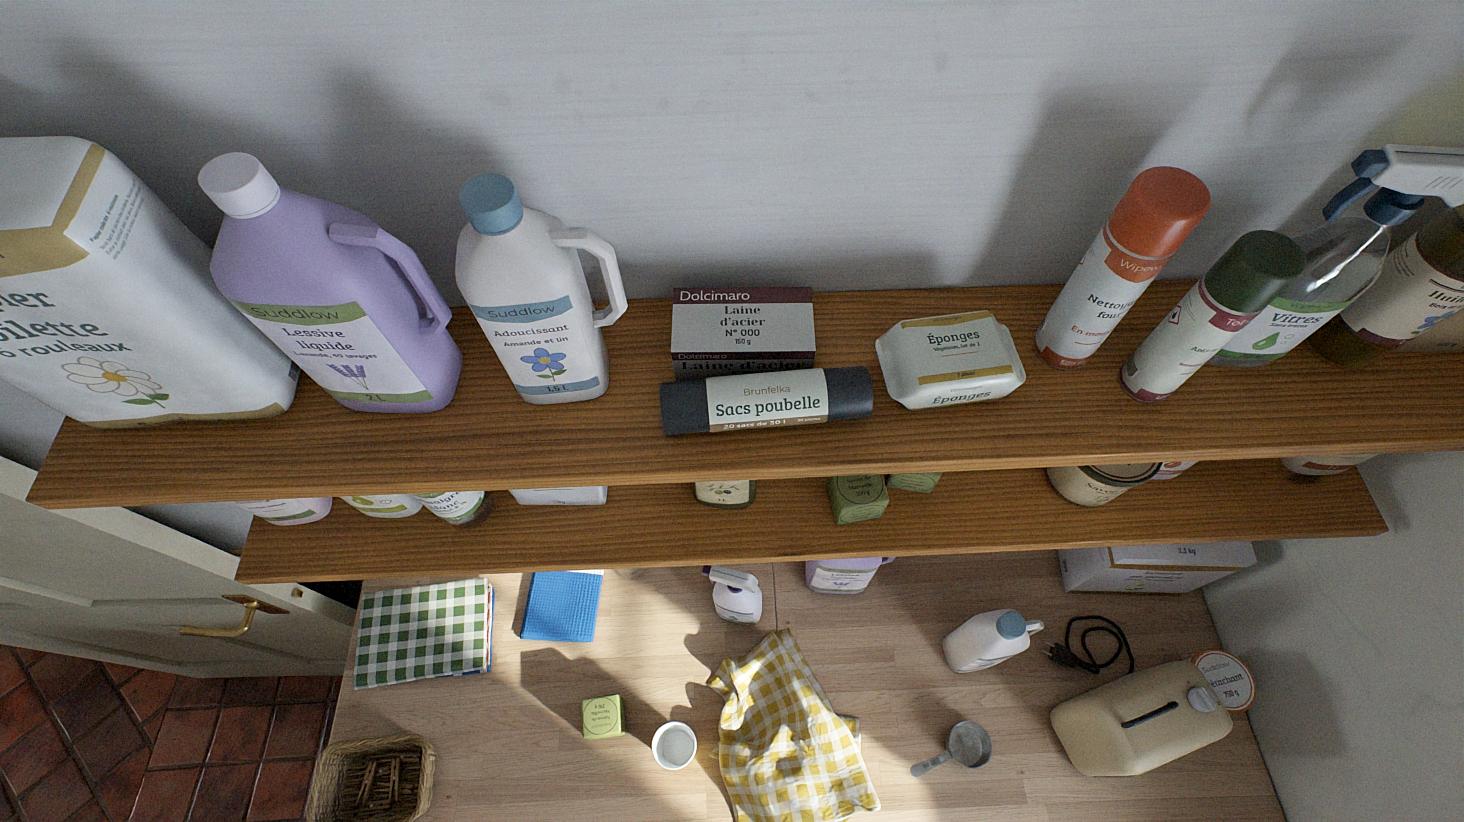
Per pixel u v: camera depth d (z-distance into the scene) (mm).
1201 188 593
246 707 2232
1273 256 590
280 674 2232
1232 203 745
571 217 721
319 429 759
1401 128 668
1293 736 1271
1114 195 726
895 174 688
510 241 567
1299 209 758
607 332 816
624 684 1405
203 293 635
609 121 619
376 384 706
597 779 1326
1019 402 771
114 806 2111
